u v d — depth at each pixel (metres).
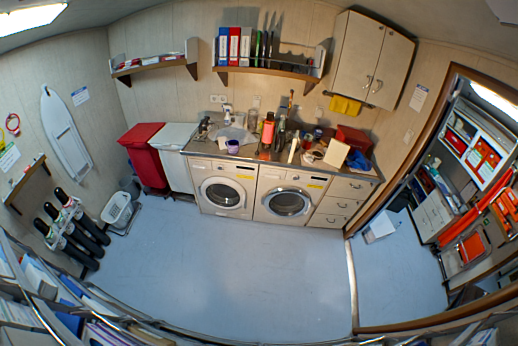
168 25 0.920
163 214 1.842
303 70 1.190
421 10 0.226
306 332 1.074
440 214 1.370
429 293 1.108
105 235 1.375
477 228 0.819
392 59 0.719
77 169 1.047
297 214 1.626
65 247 0.790
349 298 1.283
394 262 1.524
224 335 1.037
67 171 0.925
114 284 1.143
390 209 2.109
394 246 1.688
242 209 1.746
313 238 1.787
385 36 0.615
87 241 1.086
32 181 0.536
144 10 0.751
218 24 0.950
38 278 0.271
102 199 1.483
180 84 1.369
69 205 0.877
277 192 1.426
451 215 1.163
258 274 1.476
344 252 1.663
